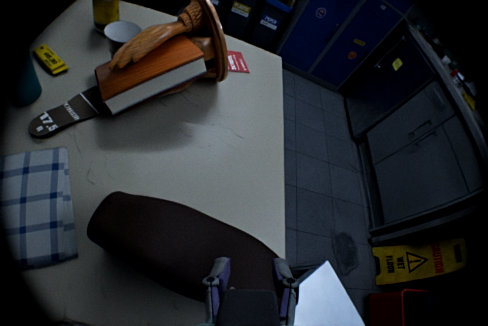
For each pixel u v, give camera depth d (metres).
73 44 0.470
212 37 0.437
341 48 1.819
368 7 1.487
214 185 0.438
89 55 0.472
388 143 1.566
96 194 0.351
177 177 0.418
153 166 0.410
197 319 0.322
